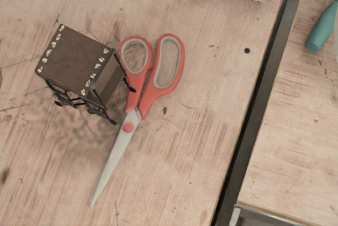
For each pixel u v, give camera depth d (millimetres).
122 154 922
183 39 967
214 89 948
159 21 974
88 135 937
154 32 971
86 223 907
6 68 964
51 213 912
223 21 972
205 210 907
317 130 878
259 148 874
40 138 937
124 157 928
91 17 979
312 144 873
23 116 946
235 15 973
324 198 856
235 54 959
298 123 881
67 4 985
